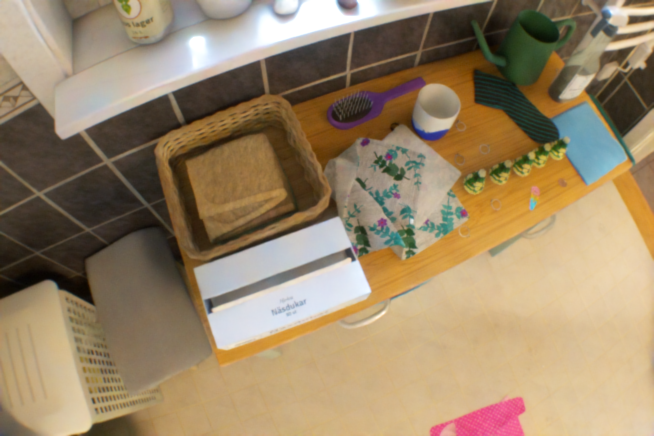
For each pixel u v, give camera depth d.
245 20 0.479
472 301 1.364
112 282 0.866
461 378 1.262
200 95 0.626
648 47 1.018
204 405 1.211
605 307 1.348
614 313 1.338
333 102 0.759
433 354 1.294
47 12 0.392
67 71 0.452
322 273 0.576
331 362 1.281
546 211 0.686
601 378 1.241
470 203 0.688
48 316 0.732
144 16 0.415
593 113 0.771
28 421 0.636
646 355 1.265
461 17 0.709
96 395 0.761
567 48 0.993
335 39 0.641
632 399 1.198
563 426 1.180
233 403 1.219
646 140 1.354
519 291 1.378
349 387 1.251
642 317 1.327
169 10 0.443
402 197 0.672
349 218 0.657
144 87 0.438
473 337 1.316
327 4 0.492
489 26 0.768
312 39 0.483
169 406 1.202
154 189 0.804
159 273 0.894
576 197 0.698
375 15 0.488
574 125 0.755
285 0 0.471
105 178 0.694
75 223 0.771
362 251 0.648
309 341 1.306
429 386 1.253
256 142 0.656
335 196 0.667
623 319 1.327
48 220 0.713
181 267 0.946
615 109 1.421
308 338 1.310
